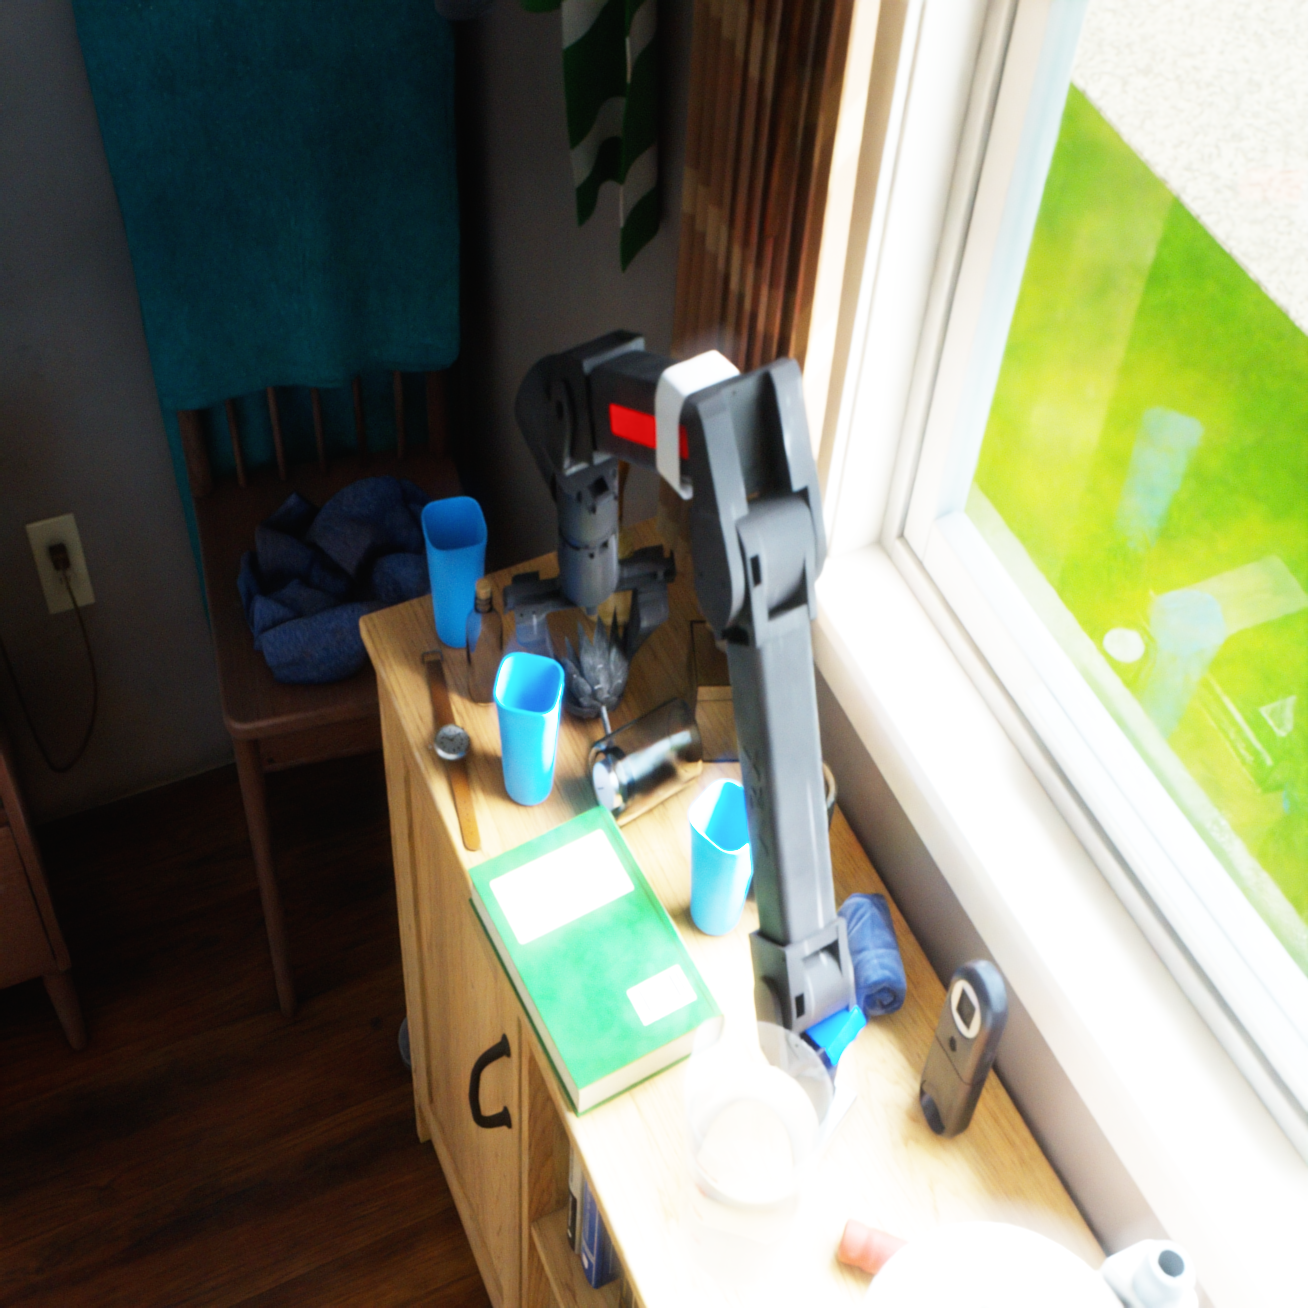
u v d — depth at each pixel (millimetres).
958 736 1260
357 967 2275
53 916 1984
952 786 1232
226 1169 2094
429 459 2094
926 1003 1324
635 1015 1263
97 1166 2088
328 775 2461
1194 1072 1102
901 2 1079
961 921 1301
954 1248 899
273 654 1830
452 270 1943
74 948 2268
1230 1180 1058
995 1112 1270
